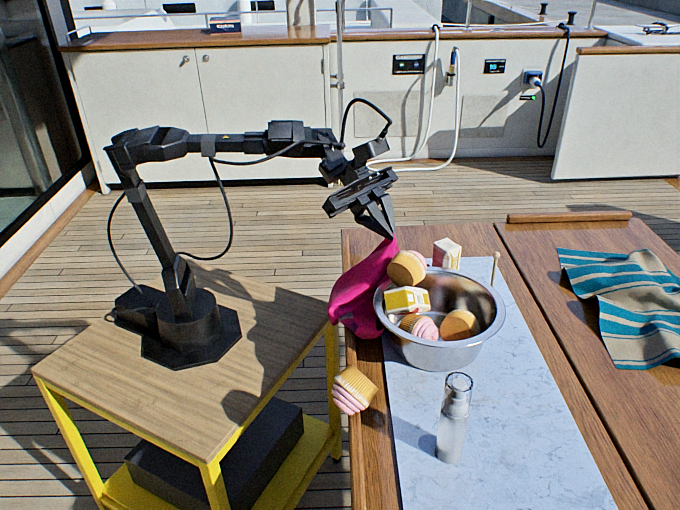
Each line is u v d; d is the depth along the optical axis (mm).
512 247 1105
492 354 828
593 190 2988
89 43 2625
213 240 2570
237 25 2741
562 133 2883
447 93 3222
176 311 1008
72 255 2472
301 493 1262
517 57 3113
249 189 3078
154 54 2634
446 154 3439
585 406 732
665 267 1025
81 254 2478
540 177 3156
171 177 3007
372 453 681
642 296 906
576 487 625
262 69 2692
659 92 2783
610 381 771
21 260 2441
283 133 850
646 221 2661
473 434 696
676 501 604
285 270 2329
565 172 3013
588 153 2956
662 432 689
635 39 2796
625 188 3006
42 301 2158
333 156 867
